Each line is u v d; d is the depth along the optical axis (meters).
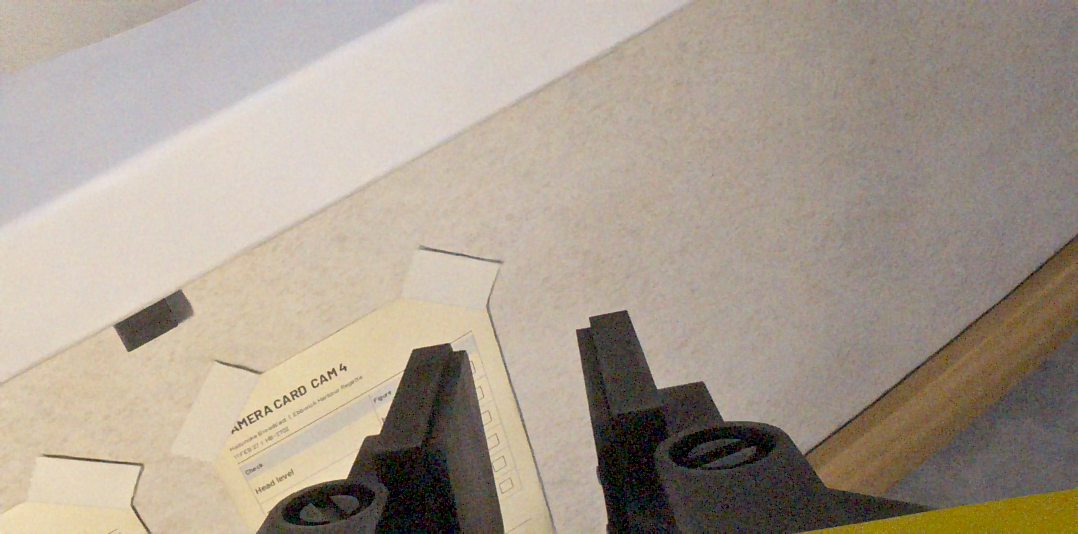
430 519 0.094
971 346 0.543
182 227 0.124
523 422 0.476
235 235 0.127
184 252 0.126
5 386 0.397
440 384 0.114
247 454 0.437
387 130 0.127
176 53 0.152
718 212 0.464
